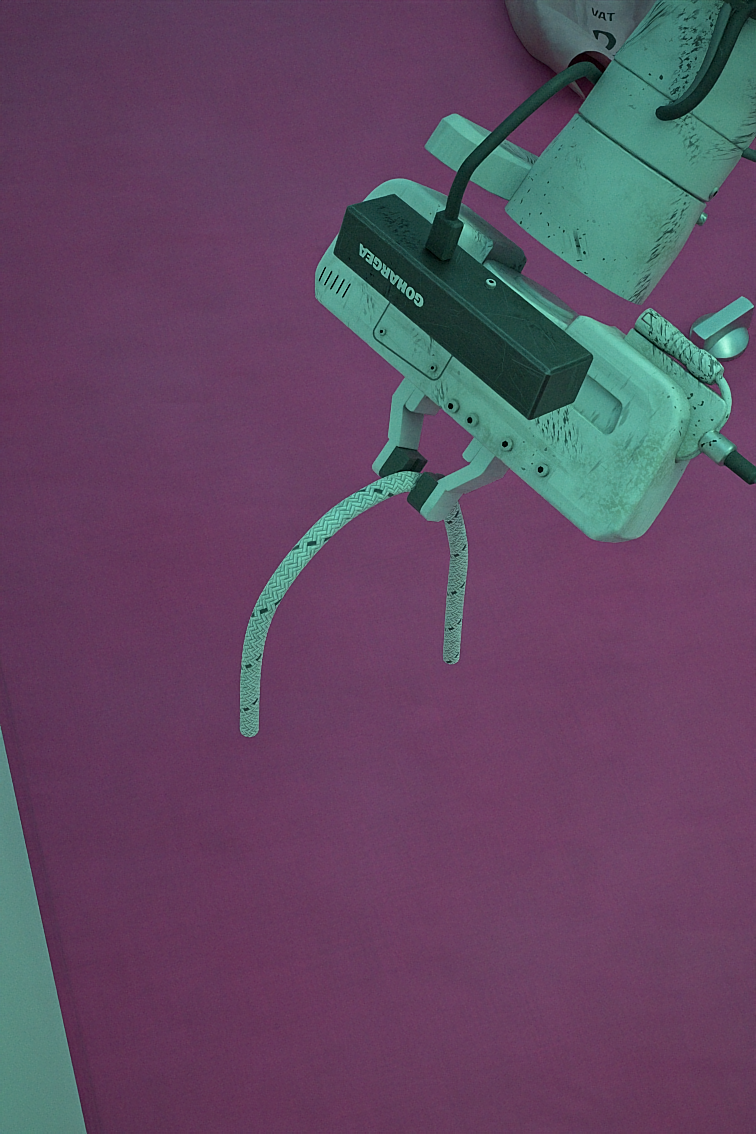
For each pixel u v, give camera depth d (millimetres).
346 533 1157
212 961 1003
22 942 894
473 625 1118
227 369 1233
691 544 1147
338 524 770
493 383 702
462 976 996
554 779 1060
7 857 930
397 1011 986
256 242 1296
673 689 1091
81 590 1138
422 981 995
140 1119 957
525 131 1351
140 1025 984
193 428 1206
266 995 992
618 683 1094
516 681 1096
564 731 1077
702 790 1054
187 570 1144
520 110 692
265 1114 957
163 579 1141
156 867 1035
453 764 1066
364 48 1404
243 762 1070
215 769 1068
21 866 987
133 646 1115
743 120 716
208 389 1223
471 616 1122
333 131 1355
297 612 1126
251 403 1216
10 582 1142
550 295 774
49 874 1034
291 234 1299
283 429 1204
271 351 1240
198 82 1387
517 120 691
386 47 1404
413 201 777
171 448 1197
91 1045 979
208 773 1066
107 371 1234
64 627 1123
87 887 1029
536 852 1035
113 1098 963
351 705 1089
